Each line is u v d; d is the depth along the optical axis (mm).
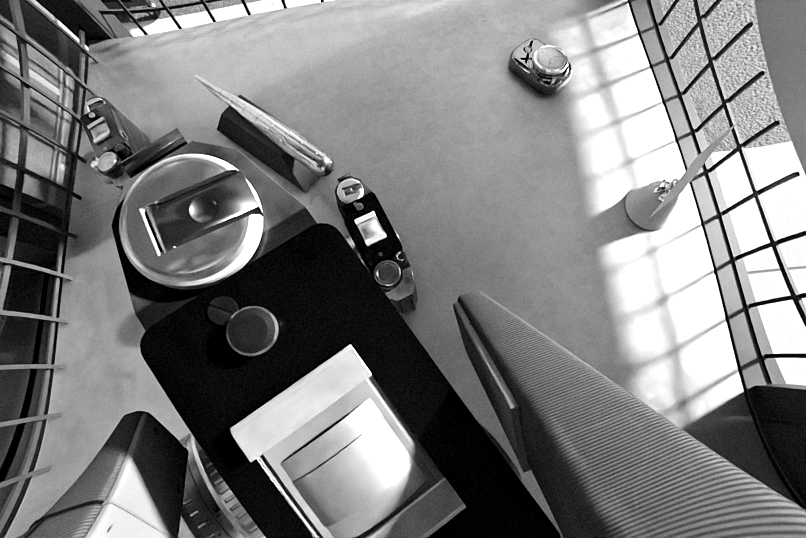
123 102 492
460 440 56
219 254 65
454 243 419
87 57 565
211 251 65
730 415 362
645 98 445
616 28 470
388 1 499
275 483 52
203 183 68
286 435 51
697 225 407
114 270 438
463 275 411
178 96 487
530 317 397
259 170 73
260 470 52
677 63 454
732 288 389
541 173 431
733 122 376
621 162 428
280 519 51
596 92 450
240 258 66
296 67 484
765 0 363
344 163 449
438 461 55
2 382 509
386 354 56
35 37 505
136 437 63
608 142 435
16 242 461
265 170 453
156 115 483
